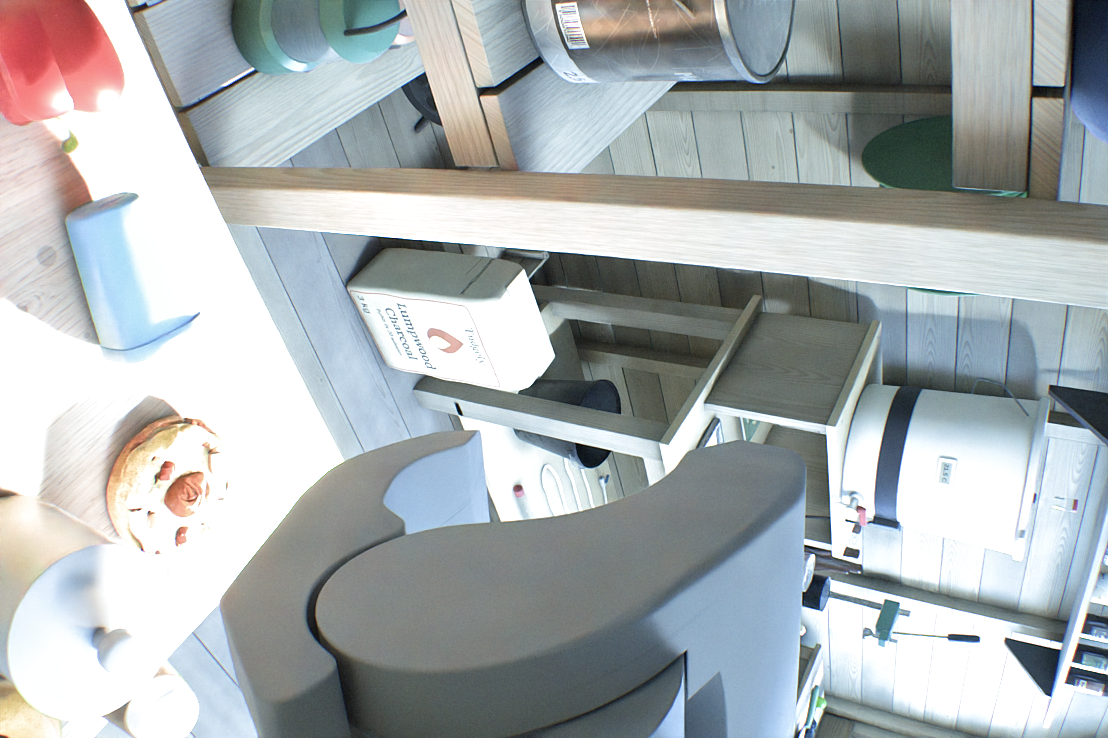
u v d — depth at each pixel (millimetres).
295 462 711
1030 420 1640
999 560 2291
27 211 492
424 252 1932
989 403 1721
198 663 1694
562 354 2468
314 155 1797
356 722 111
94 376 547
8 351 493
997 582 2345
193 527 602
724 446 192
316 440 728
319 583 127
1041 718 2607
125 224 501
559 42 634
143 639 466
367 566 131
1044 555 2194
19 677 404
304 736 100
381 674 105
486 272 1800
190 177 590
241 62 876
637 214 563
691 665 126
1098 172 1547
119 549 454
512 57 630
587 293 2350
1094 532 1953
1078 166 1562
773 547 144
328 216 733
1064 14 397
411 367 2009
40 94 432
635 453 1866
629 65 630
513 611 116
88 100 453
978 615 2398
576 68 656
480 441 221
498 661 105
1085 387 1839
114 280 501
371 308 1924
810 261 517
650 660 118
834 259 507
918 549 2430
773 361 1931
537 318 1847
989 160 466
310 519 148
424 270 1867
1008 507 1608
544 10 621
